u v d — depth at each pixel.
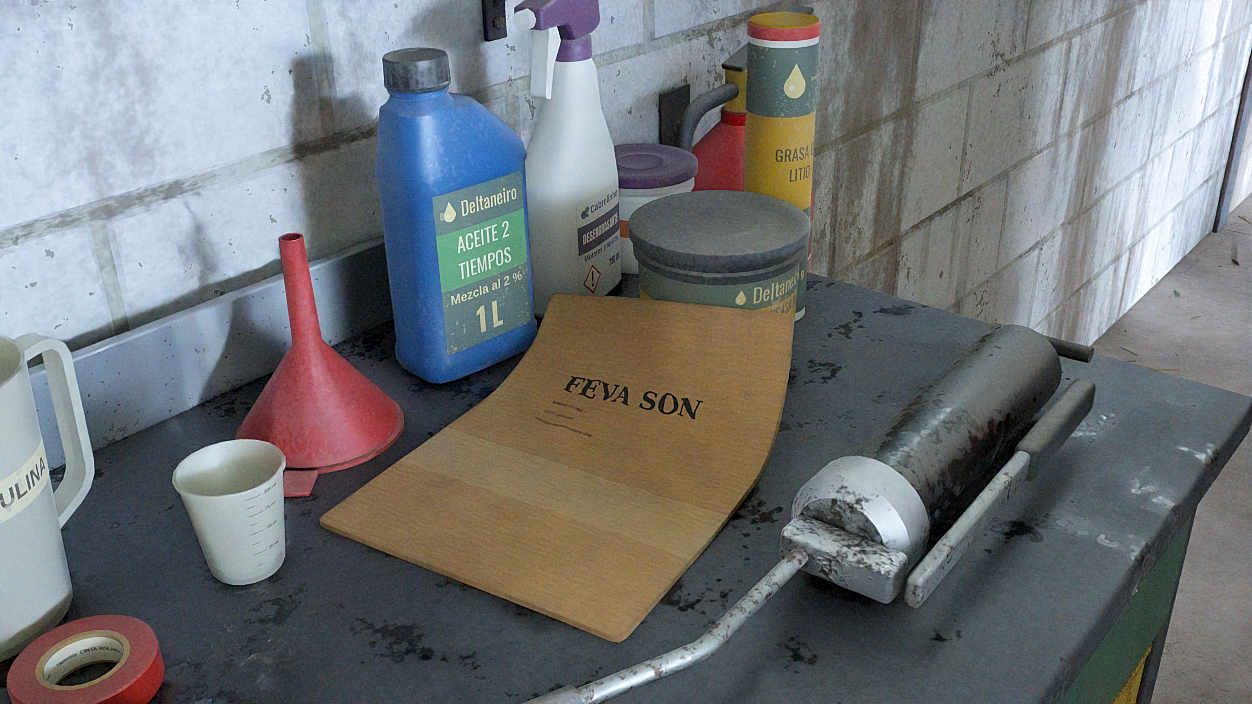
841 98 1.555
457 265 0.842
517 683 0.598
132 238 0.838
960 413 0.708
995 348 0.781
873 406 0.839
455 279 0.844
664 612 0.644
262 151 0.901
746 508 0.730
